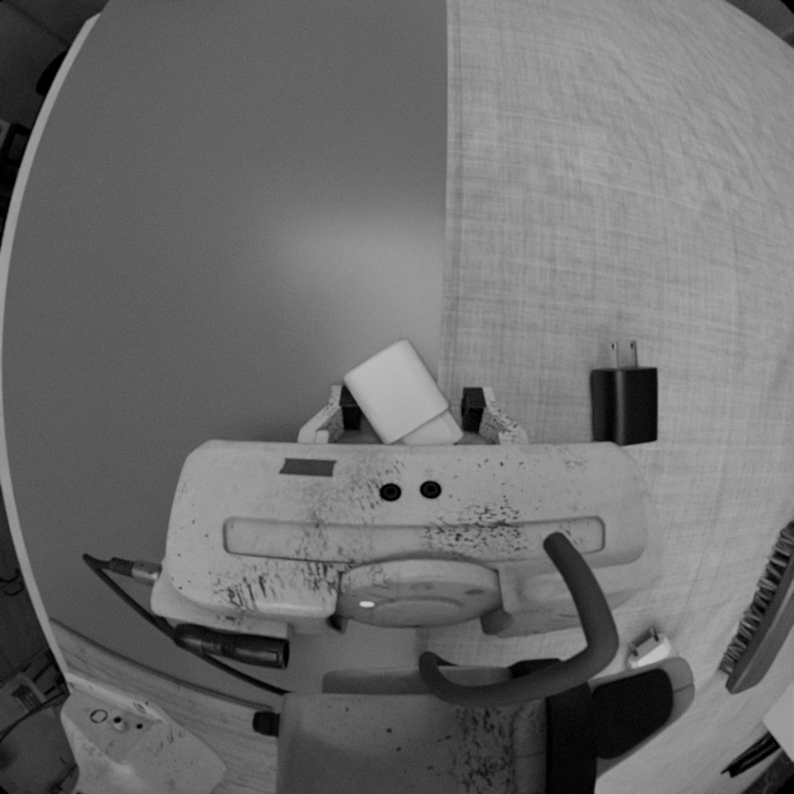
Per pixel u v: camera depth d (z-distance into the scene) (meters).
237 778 0.267
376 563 0.116
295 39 0.206
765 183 0.185
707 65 0.176
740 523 0.212
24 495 0.260
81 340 0.238
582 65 0.192
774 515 0.209
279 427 0.231
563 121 0.199
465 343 0.218
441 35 0.199
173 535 0.129
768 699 0.223
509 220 0.209
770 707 0.224
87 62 0.216
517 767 0.060
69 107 0.222
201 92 0.214
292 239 0.220
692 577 0.219
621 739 0.065
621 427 0.187
